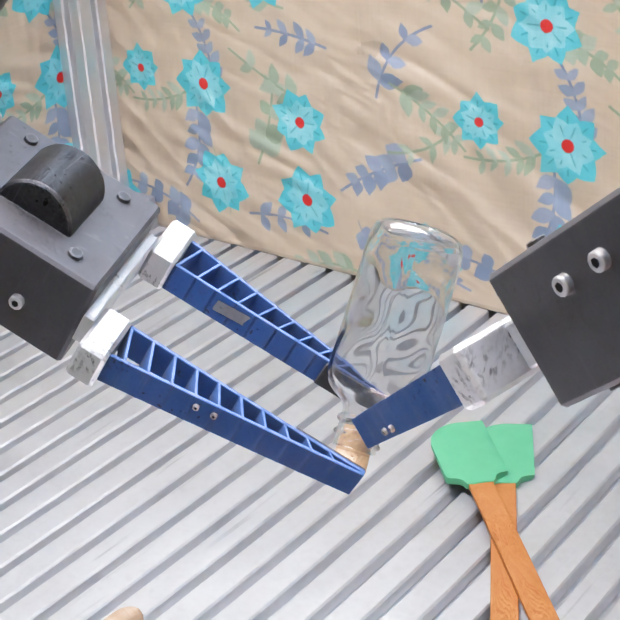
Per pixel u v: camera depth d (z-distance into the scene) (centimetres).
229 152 135.1
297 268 134.7
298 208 132.4
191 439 107.3
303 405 110.1
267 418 52.7
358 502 97.3
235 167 135.4
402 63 117.7
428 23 114.2
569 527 93.7
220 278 58.2
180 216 143.4
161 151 141.2
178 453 106.3
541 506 96.5
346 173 126.8
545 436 103.3
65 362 120.1
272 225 135.5
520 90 111.4
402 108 119.7
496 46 111.0
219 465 103.0
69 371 50.7
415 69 117.1
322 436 105.7
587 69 106.6
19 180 51.1
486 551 91.0
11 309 52.1
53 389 115.4
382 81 119.8
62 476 103.0
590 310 34.3
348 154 125.7
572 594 86.0
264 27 125.6
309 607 87.0
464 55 113.3
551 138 111.4
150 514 97.7
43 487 101.7
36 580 91.7
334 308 125.4
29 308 51.8
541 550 90.7
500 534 91.0
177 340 122.4
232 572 90.9
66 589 90.2
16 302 51.5
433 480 99.1
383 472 101.8
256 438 52.1
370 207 126.7
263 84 128.6
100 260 51.8
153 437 108.2
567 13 105.6
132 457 104.8
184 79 134.8
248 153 133.5
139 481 101.7
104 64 139.2
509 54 110.6
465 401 37.6
